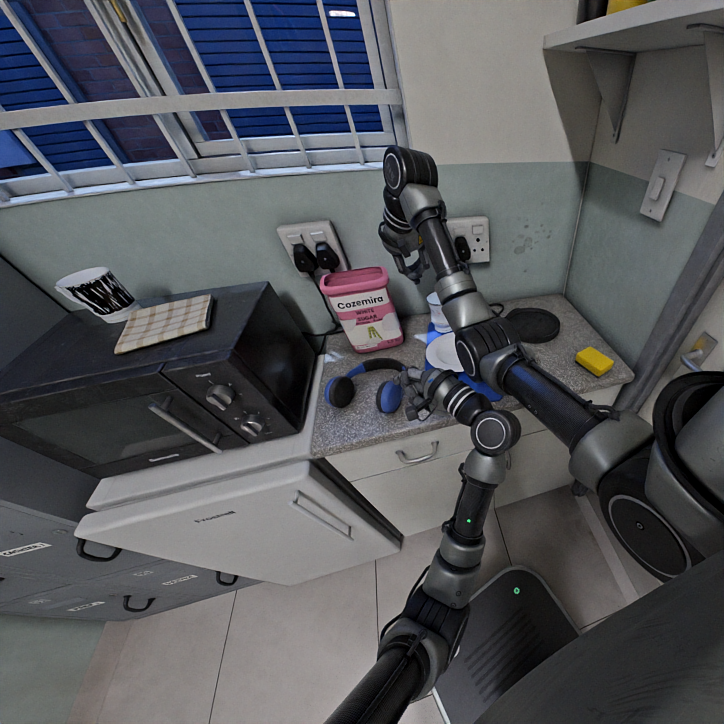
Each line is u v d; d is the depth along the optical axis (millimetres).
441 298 493
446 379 462
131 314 535
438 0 480
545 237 890
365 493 821
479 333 457
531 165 729
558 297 1036
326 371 741
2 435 429
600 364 740
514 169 724
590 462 279
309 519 753
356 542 979
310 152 632
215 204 585
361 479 759
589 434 289
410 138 612
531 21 535
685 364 614
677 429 184
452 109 600
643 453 252
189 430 509
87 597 787
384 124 646
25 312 536
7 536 514
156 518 549
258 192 596
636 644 78
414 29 498
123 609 920
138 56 452
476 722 89
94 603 825
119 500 559
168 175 577
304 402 718
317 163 650
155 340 489
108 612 902
